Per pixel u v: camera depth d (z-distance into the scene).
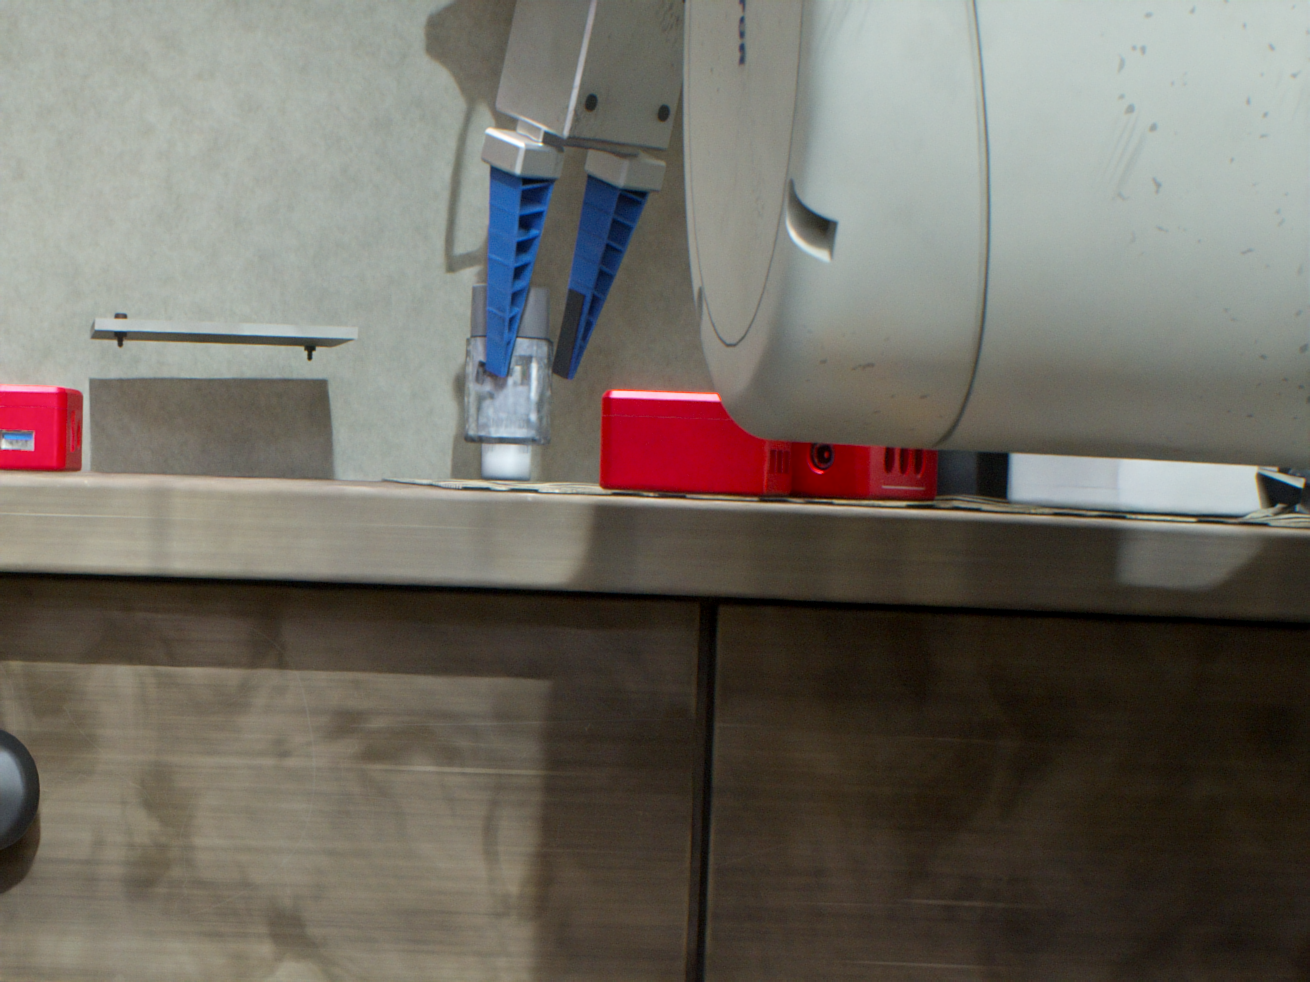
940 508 1.098
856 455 1.062
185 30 1.396
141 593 1.022
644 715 1.024
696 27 0.675
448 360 1.410
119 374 1.412
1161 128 0.551
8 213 1.405
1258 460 0.618
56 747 1.027
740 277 0.621
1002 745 1.024
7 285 1.408
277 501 0.971
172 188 1.403
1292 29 0.545
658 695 1.023
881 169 0.556
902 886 1.029
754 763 1.025
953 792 1.026
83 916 1.032
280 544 0.973
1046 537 0.970
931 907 1.030
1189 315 0.572
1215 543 0.970
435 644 1.023
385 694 1.024
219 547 0.973
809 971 1.032
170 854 1.030
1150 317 0.573
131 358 1.411
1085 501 1.080
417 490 0.972
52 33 1.397
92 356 1.411
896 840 1.027
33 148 1.402
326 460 1.415
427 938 1.032
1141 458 0.624
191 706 1.025
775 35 0.587
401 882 1.030
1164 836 1.026
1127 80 0.548
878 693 1.023
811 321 0.578
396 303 1.408
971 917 1.030
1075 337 0.577
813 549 0.971
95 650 1.024
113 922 1.032
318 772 1.027
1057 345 0.579
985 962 1.031
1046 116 0.550
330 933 1.032
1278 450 0.610
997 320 0.575
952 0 0.544
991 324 0.575
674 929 1.031
